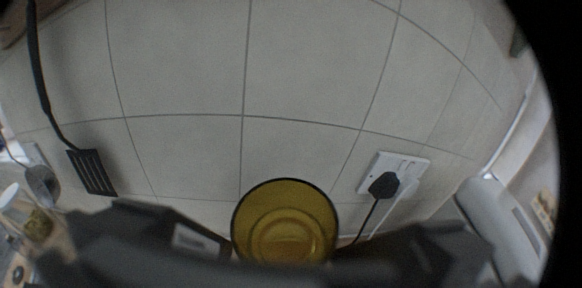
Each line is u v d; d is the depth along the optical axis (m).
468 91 0.129
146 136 0.192
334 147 0.213
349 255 0.085
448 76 0.125
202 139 0.200
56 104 0.136
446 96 0.145
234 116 0.182
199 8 0.104
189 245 0.060
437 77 0.130
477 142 0.192
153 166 0.226
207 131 0.193
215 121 0.185
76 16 0.074
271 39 0.128
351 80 0.152
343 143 0.208
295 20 0.115
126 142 0.195
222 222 0.326
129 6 0.088
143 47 0.121
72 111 0.150
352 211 0.319
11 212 0.239
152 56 0.129
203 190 0.262
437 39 0.098
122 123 0.175
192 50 0.131
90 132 0.177
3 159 0.193
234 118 0.184
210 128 0.191
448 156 0.221
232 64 0.144
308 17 0.112
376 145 0.210
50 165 0.208
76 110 0.150
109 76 0.133
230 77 0.153
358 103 0.170
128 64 0.129
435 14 0.078
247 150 0.214
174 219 0.051
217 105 0.172
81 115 0.157
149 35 0.114
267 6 0.107
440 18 0.078
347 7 0.101
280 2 0.104
